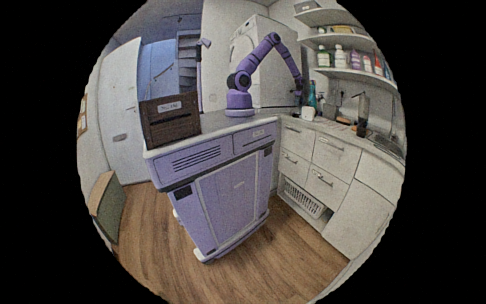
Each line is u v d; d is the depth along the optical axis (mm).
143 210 1077
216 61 1341
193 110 404
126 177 1381
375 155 373
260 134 630
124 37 841
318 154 772
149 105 297
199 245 539
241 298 398
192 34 1994
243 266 678
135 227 814
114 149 1179
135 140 1350
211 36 1180
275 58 907
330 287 208
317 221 914
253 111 741
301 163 937
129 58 906
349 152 544
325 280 359
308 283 412
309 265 575
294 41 924
